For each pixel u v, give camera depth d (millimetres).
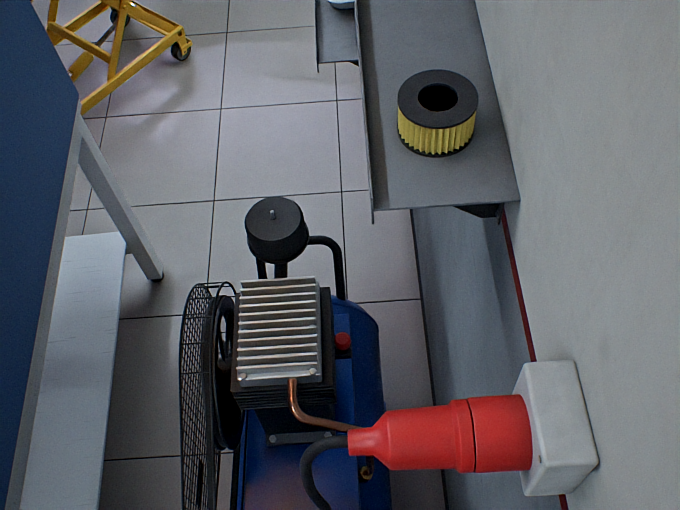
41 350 1314
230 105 2650
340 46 1435
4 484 1101
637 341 438
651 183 401
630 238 438
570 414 545
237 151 2518
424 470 1854
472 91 745
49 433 1722
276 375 1098
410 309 2124
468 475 1295
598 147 484
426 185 741
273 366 1080
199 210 2379
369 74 840
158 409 1990
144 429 1960
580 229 536
